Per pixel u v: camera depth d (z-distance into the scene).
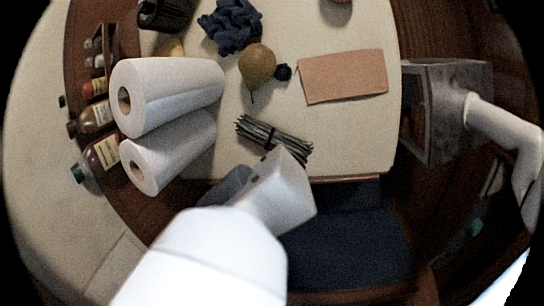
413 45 0.595
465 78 0.156
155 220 0.393
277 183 0.077
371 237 0.615
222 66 0.318
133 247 0.283
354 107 0.309
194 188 0.611
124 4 0.162
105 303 0.106
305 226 0.788
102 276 0.147
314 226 0.776
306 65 0.283
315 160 0.395
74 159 0.154
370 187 0.692
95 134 0.215
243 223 0.064
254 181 0.088
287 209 0.082
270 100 0.342
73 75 0.112
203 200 0.113
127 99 0.167
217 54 0.304
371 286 0.416
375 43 0.226
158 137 0.231
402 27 0.556
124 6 0.167
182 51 0.300
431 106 0.247
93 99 0.194
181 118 0.304
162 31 0.229
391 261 0.466
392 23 0.199
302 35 0.256
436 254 0.901
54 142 0.094
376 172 0.375
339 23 0.224
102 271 0.154
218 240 0.051
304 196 0.084
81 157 0.175
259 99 0.345
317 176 0.419
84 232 0.148
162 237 0.050
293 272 0.562
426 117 0.285
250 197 0.081
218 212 0.066
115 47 0.183
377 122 0.312
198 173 0.504
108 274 0.168
